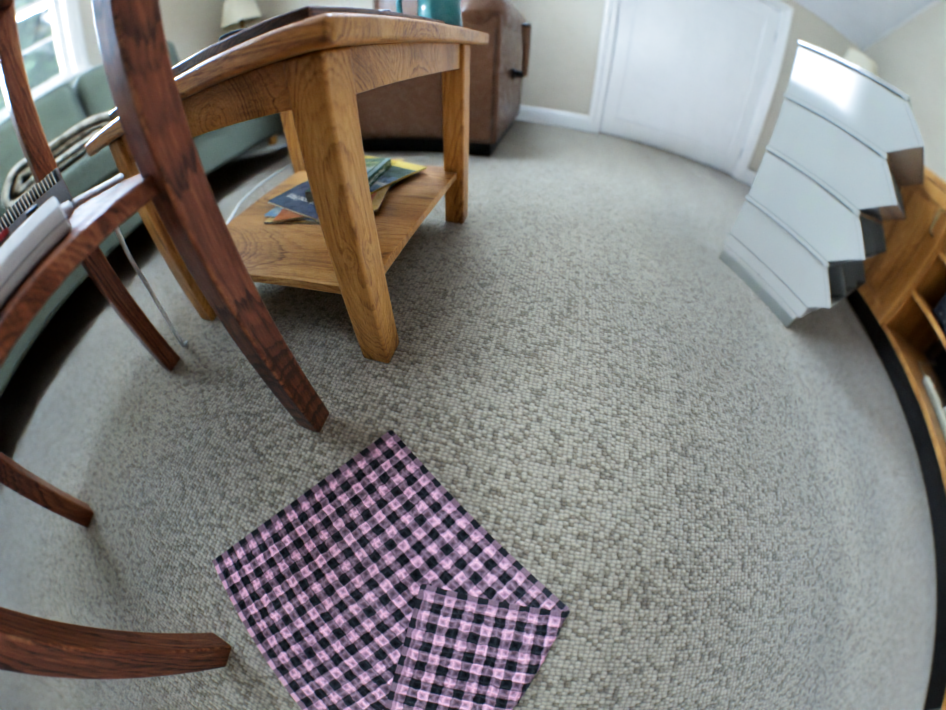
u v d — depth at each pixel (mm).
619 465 391
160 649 137
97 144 201
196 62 151
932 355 378
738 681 190
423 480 379
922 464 275
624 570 310
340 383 465
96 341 523
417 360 492
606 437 416
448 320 542
